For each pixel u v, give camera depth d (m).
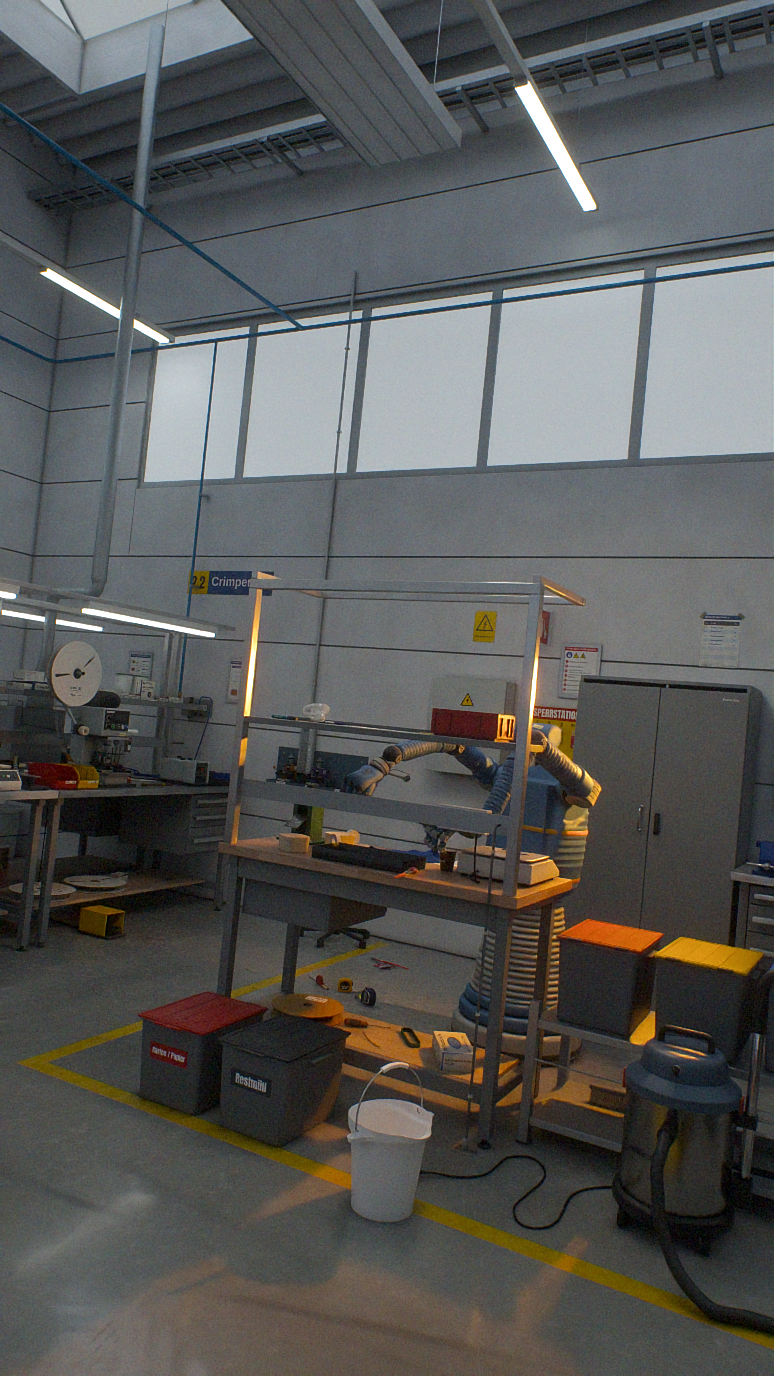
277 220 7.112
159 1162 2.949
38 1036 3.908
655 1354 2.252
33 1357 2.040
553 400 6.003
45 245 7.997
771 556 5.264
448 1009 4.827
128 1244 2.493
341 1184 2.920
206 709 7.068
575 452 5.908
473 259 6.295
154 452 7.602
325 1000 3.968
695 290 5.625
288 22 4.916
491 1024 3.283
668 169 5.707
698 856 4.873
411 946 6.103
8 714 6.342
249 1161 3.012
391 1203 2.726
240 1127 3.194
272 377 7.088
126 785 5.735
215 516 7.187
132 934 5.719
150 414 7.642
